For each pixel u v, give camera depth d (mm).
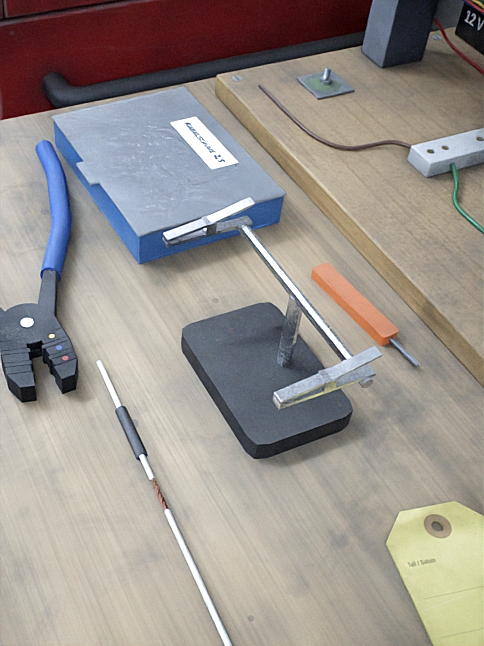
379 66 664
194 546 389
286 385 442
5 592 370
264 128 603
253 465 421
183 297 503
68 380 442
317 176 561
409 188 556
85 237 537
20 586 372
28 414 438
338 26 807
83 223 547
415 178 564
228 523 398
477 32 683
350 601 373
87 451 423
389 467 424
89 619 363
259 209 537
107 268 518
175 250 527
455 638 362
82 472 415
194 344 460
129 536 391
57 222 526
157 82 716
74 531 392
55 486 408
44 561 381
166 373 461
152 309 495
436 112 622
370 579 381
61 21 685
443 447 434
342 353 390
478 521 402
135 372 461
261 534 395
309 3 775
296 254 534
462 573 383
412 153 570
